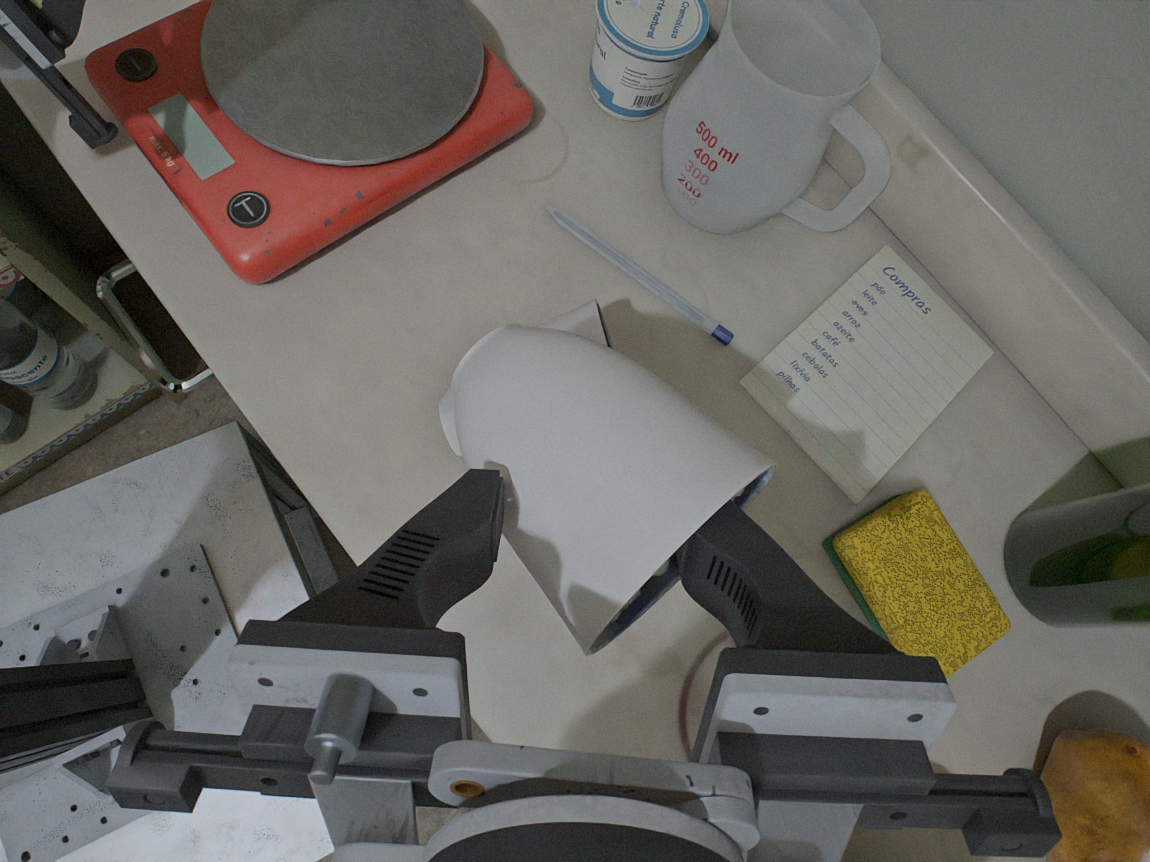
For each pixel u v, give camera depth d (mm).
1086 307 407
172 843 665
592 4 499
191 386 484
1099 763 354
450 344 414
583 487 190
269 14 406
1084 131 373
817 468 429
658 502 183
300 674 131
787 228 473
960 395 459
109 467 1190
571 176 457
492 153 453
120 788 129
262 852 675
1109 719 414
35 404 1085
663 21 419
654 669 382
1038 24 360
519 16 486
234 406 1251
